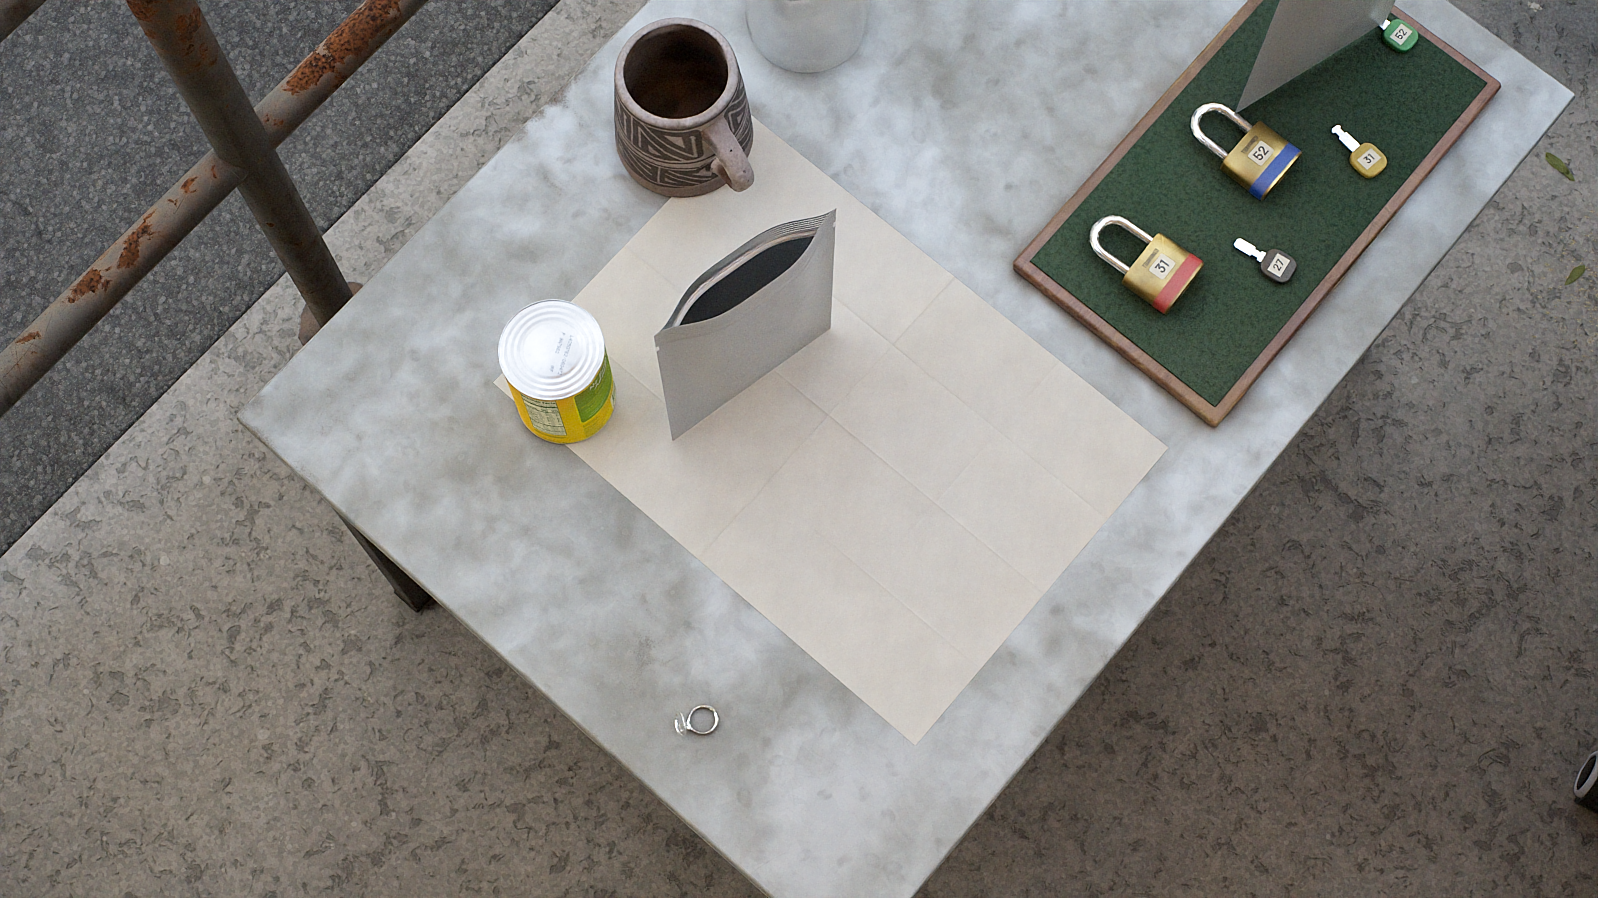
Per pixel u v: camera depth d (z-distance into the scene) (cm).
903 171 162.3
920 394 156.7
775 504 154.1
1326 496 212.6
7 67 228.2
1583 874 200.9
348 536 211.6
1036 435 155.7
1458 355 217.2
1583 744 204.7
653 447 155.5
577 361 146.8
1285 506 212.3
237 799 203.6
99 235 222.0
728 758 148.5
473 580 152.5
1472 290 219.4
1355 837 202.1
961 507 154.0
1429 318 218.4
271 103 177.8
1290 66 157.5
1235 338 156.6
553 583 152.4
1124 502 154.1
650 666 150.5
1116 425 155.9
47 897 200.7
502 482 154.7
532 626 151.4
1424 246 160.3
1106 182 160.5
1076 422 156.0
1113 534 153.4
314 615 209.2
